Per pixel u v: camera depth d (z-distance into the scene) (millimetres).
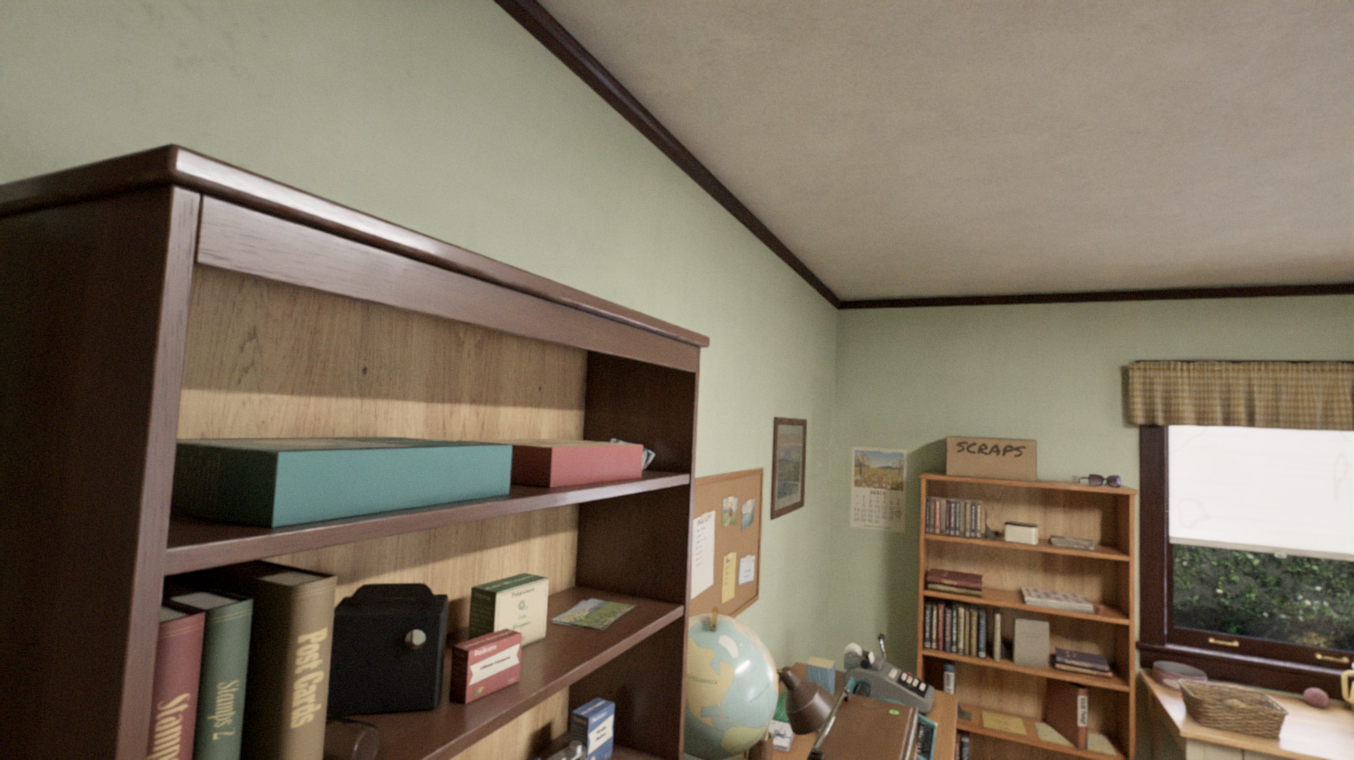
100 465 430
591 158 1379
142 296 425
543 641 964
